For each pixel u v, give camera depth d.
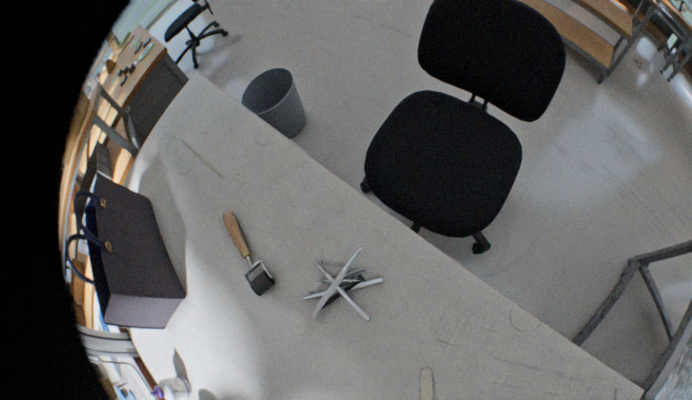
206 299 0.473
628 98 1.535
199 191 0.532
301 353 0.455
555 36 0.486
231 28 1.729
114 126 0.659
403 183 0.818
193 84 0.624
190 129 0.578
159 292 0.379
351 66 1.529
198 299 0.471
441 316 0.476
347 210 0.522
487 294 0.485
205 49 1.679
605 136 1.434
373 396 0.437
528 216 1.305
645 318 1.153
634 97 1.544
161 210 0.521
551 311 1.191
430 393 0.436
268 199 0.527
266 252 0.501
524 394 0.434
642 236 1.277
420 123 0.868
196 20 1.884
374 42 1.584
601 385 0.427
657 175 1.380
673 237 1.272
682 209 1.322
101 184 0.297
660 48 1.752
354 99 1.464
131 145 0.551
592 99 1.504
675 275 1.208
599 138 1.428
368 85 1.489
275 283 0.486
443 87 1.486
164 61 0.794
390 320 0.474
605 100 1.510
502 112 1.449
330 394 0.436
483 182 0.820
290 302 0.478
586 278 1.226
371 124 1.422
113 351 0.300
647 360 1.080
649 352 1.093
